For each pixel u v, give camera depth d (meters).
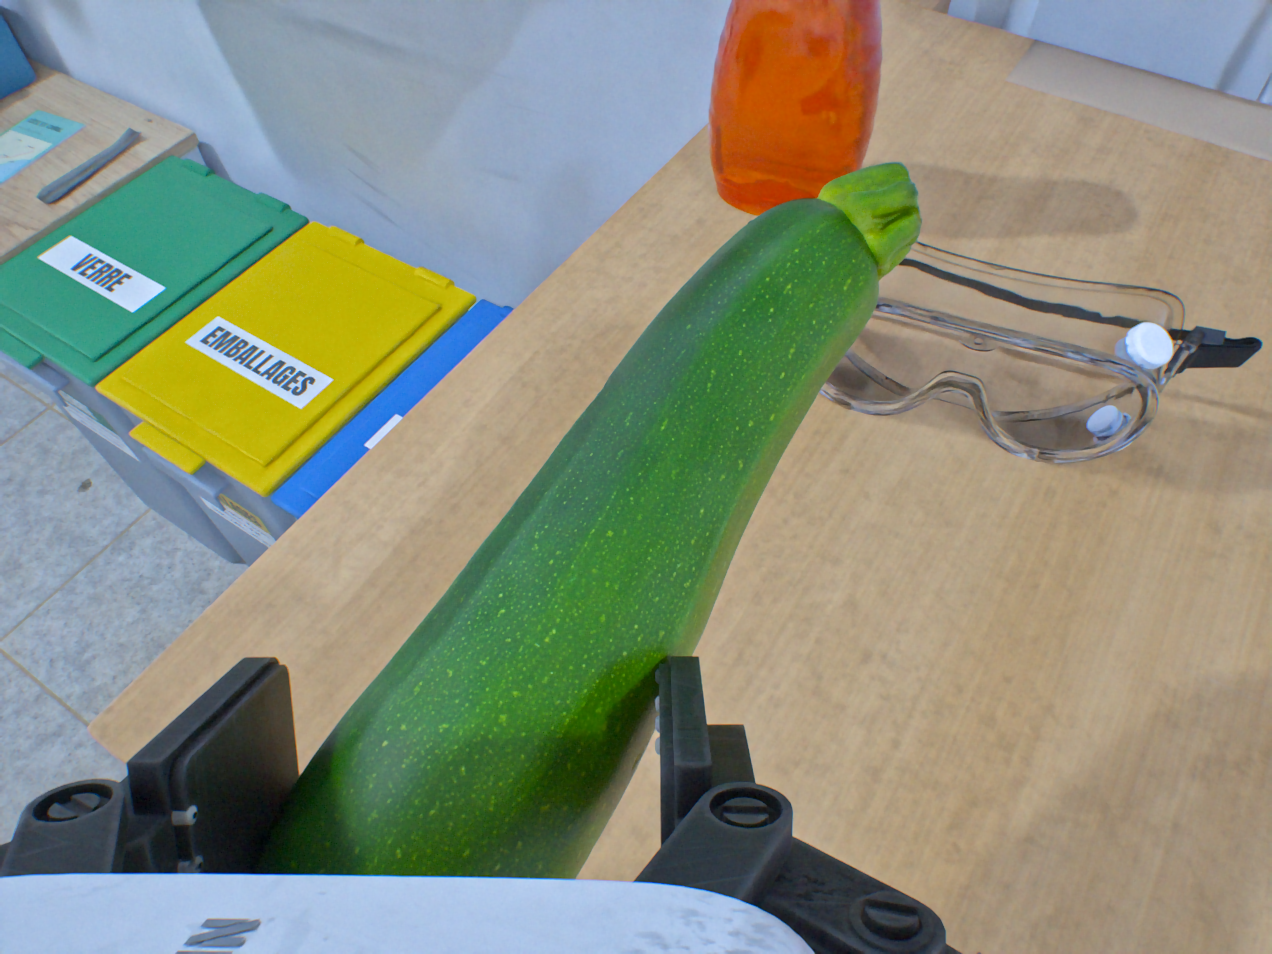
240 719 0.142
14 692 1.264
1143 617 0.314
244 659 0.158
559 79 0.851
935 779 0.282
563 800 0.147
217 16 1.086
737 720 0.295
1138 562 0.327
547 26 0.815
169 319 1.061
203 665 0.311
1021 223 0.444
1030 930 0.256
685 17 0.729
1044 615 0.316
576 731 0.148
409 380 0.993
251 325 1.041
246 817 0.144
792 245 0.175
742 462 0.168
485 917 0.084
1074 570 0.326
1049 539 0.334
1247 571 0.324
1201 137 0.484
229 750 0.139
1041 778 0.282
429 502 0.350
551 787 0.145
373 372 1.002
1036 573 0.326
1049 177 0.466
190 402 0.971
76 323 1.050
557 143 0.912
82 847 0.108
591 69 0.821
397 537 0.341
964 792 0.280
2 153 1.259
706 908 0.086
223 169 1.348
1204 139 0.483
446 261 1.180
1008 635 0.311
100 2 1.214
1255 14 0.515
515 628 0.151
